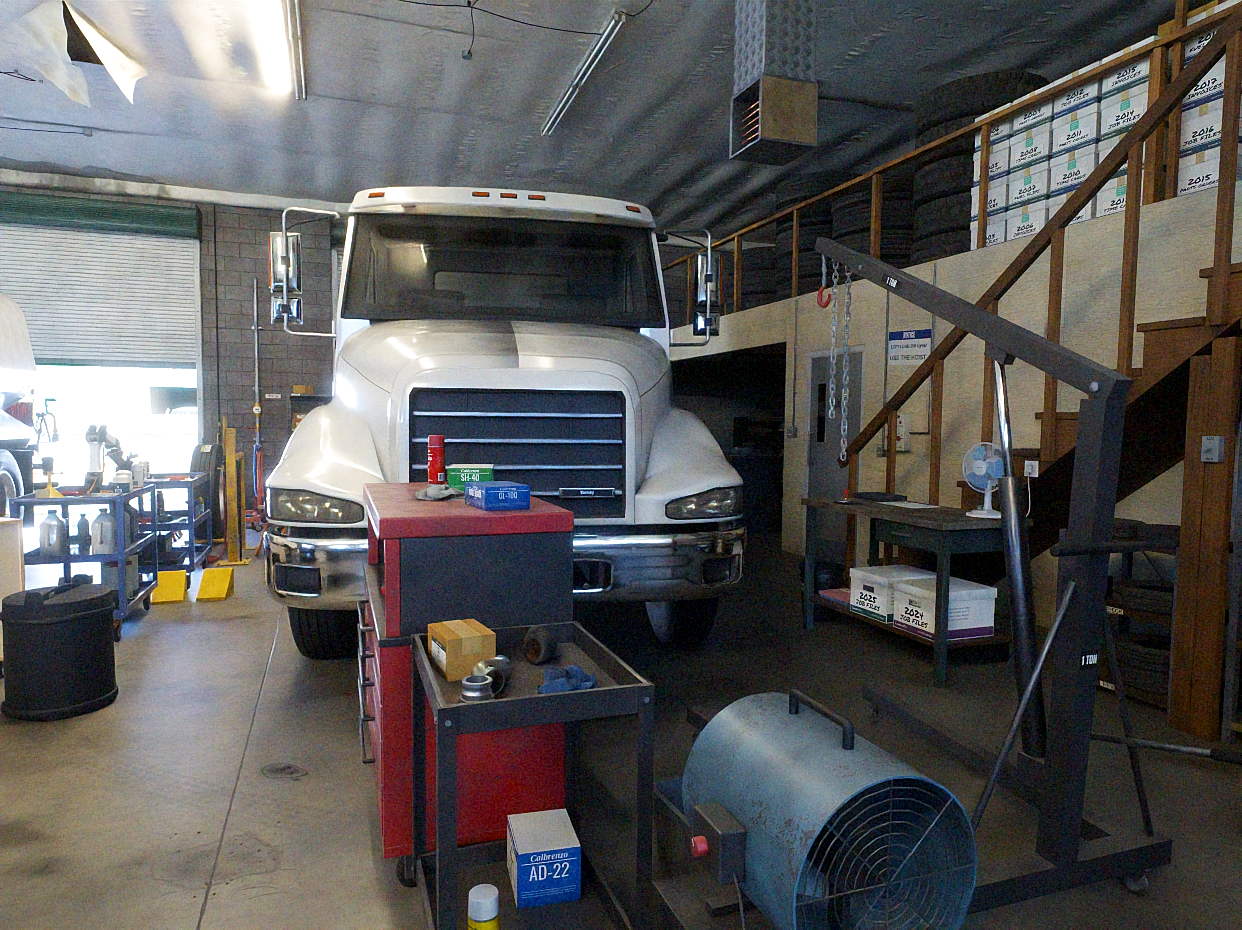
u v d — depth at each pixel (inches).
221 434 434.72
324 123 336.40
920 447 248.51
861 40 277.60
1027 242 209.42
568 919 73.67
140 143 358.61
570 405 142.43
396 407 137.90
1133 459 166.61
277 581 137.66
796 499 315.52
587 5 254.15
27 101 316.77
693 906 57.96
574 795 86.08
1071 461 161.29
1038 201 213.17
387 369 143.64
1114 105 192.35
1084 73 193.73
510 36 272.72
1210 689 131.57
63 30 256.58
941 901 48.10
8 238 394.91
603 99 319.78
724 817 50.86
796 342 313.65
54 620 135.10
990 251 221.20
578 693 62.77
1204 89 172.37
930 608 160.23
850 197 292.64
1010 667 164.54
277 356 441.68
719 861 49.01
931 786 49.84
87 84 302.65
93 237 406.61
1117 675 82.53
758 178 409.11
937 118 252.83
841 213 297.22
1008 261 215.36
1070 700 79.87
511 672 70.47
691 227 489.93
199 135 350.07
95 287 408.28
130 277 413.23
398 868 87.87
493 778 88.18
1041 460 162.45
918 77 304.68
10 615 134.84
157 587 223.86
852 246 291.92
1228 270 127.15
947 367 237.20
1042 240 158.99
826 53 285.83
